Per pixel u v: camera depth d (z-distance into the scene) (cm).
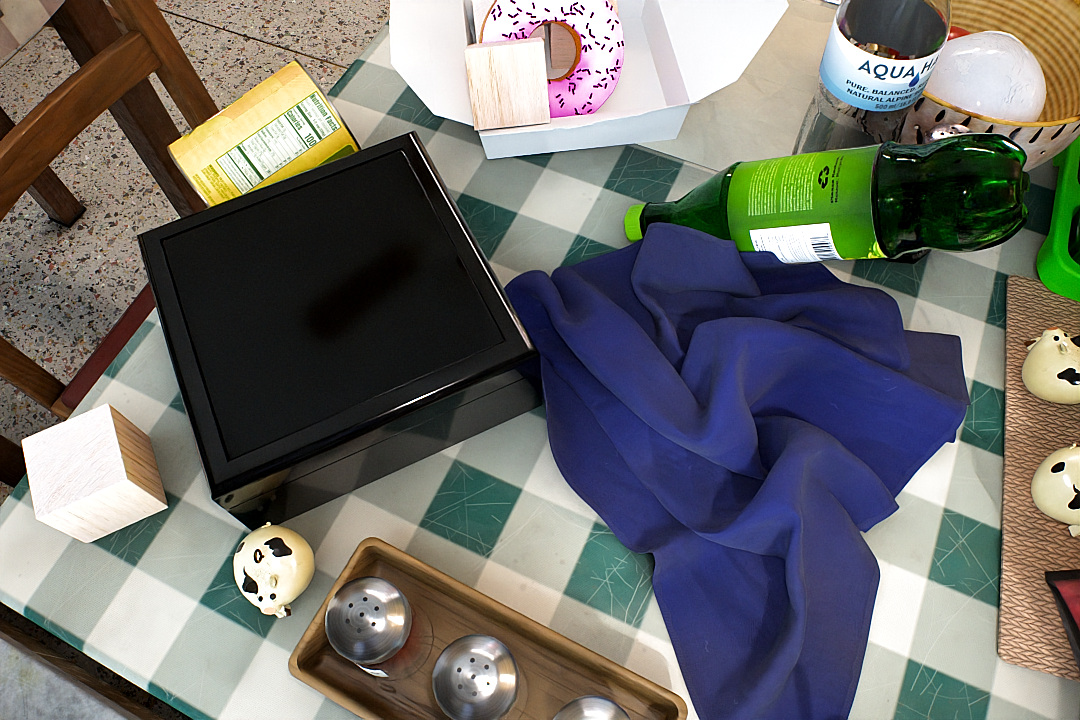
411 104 59.1
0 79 170.8
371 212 45.1
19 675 63.1
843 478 42.4
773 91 58.8
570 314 47.9
